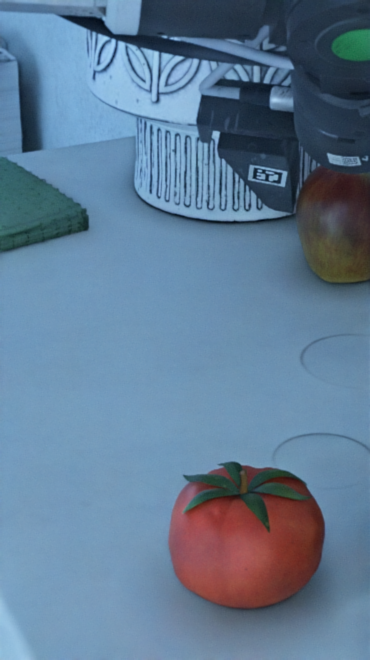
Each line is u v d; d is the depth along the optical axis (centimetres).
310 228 73.1
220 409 63.2
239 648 48.6
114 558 53.2
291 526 48.4
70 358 67.5
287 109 65.4
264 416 62.6
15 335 69.6
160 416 62.6
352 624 49.8
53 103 155.6
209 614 50.2
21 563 52.9
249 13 52.1
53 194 82.6
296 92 61.2
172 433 61.3
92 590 51.5
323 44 53.2
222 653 48.4
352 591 51.5
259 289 74.4
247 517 48.3
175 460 59.4
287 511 48.7
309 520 49.2
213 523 48.4
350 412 63.0
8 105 156.5
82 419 62.4
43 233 79.7
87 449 60.1
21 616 50.1
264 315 71.6
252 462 59.2
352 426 61.9
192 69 75.4
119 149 93.7
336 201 71.9
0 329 70.2
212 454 59.8
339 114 59.8
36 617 50.1
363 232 72.1
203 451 60.0
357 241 72.3
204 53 61.4
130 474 58.4
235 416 62.6
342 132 61.3
